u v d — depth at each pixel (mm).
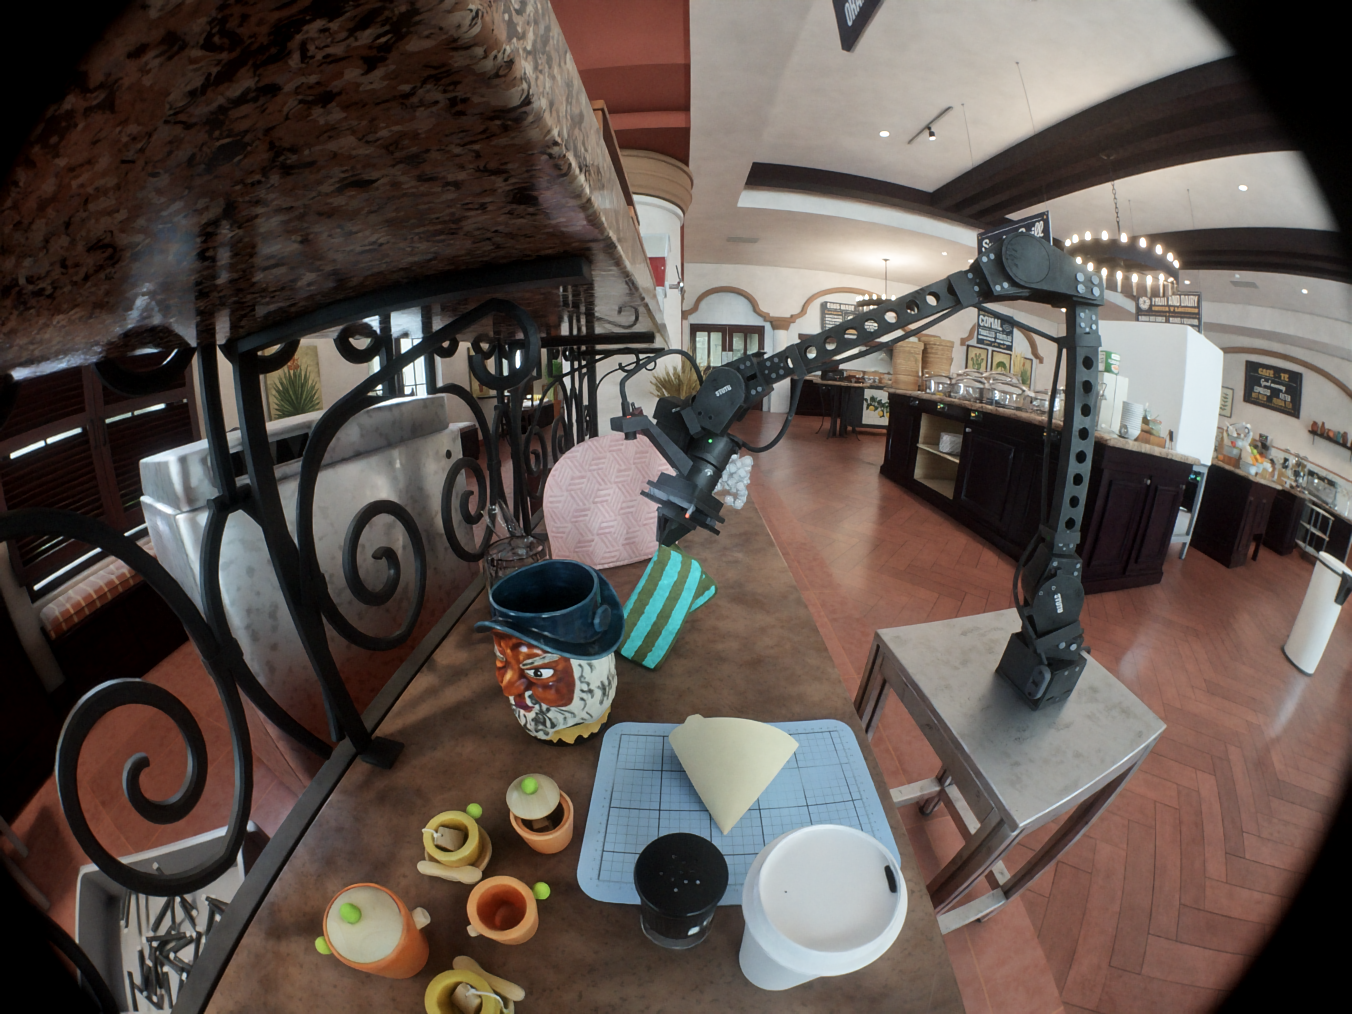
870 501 3262
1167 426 1592
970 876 293
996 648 518
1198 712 665
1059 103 1442
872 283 8676
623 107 1416
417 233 136
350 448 701
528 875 285
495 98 61
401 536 828
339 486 659
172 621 1167
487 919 224
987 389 2475
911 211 4993
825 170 4408
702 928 214
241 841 197
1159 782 547
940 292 362
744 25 1589
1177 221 1742
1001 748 348
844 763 394
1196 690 759
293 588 309
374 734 416
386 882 247
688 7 938
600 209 152
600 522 830
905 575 2045
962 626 584
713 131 3172
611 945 229
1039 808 260
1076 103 1302
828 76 2385
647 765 411
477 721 462
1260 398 2152
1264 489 1187
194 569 417
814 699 498
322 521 630
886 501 3263
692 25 1632
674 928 197
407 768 379
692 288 9067
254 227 80
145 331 109
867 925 134
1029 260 281
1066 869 498
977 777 333
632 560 881
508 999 169
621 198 205
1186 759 543
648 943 231
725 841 321
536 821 314
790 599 737
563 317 470
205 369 215
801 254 7560
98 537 122
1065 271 262
